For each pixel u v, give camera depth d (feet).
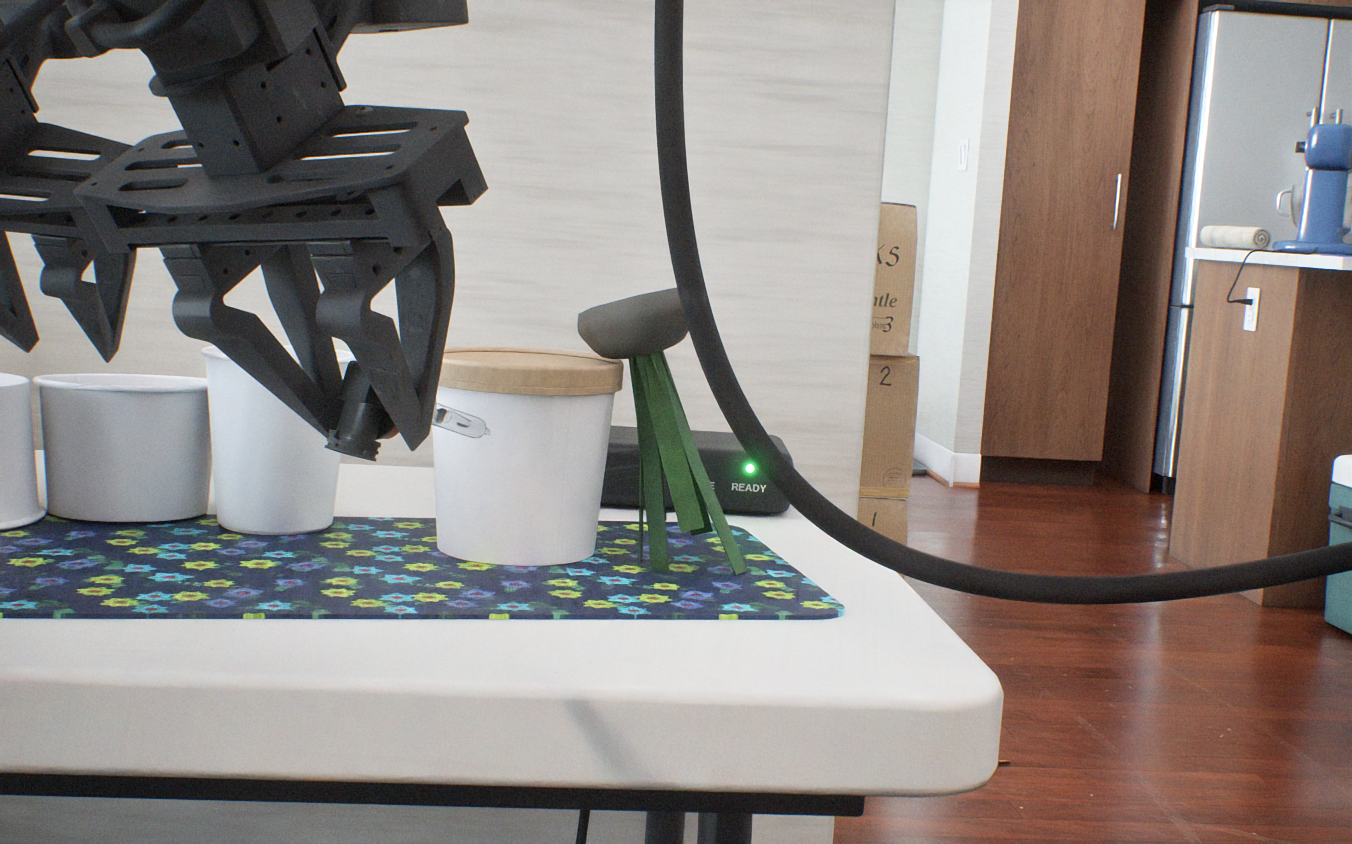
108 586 2.324
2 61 2.346
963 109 19.727
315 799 2.157
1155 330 19.752
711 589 2.532
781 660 2.173
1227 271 14.889
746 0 3.633
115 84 3.541
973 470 19.445
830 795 2.218
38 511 2.757
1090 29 19.119
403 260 1.741
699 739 2.023
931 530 16.482
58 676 1.946
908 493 11.993
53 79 3.529
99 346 2.612
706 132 3.667
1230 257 14.606
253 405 2.678
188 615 2.200
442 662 2.067
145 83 3.546
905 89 21.054
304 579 2.437
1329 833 8.535
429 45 3.587
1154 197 19.986
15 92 2.422
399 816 3.833
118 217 1.836
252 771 1.980
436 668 2.039
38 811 3.757
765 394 3.765
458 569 2.565
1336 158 14.163
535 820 3.864
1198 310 15.501
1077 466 20.110
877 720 2.040
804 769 2.040
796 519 3.212
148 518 2.753
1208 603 13.876
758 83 3.662
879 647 2.271
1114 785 9.085
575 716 2.005
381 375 1.793
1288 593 13.895
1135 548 16.175
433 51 3.590
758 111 3.670
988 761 2.110
